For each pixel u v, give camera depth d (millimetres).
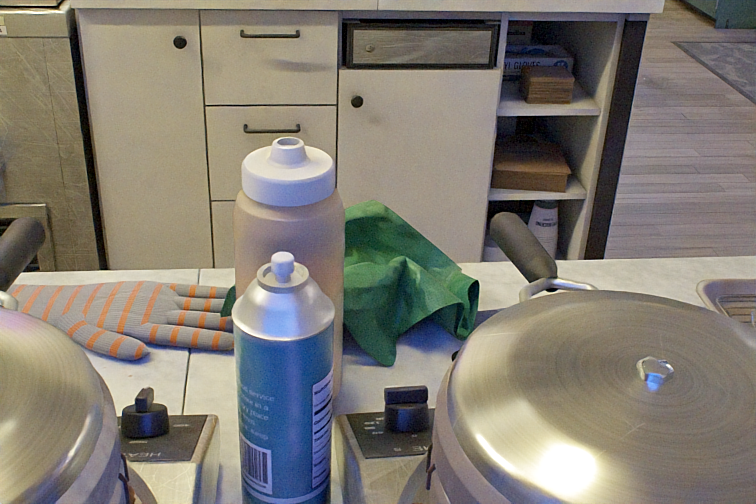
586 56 2399
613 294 519
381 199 2325
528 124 2756
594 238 2454
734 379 442
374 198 2321
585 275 978
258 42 2088
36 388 419
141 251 2324
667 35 5244
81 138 2138
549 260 600
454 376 455
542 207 2508
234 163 2231
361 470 560
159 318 846
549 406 420
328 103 2181
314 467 619
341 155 2252
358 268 814
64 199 2210
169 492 538
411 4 2063
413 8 2068
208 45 2079
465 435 422
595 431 405
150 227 2293
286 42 2096
